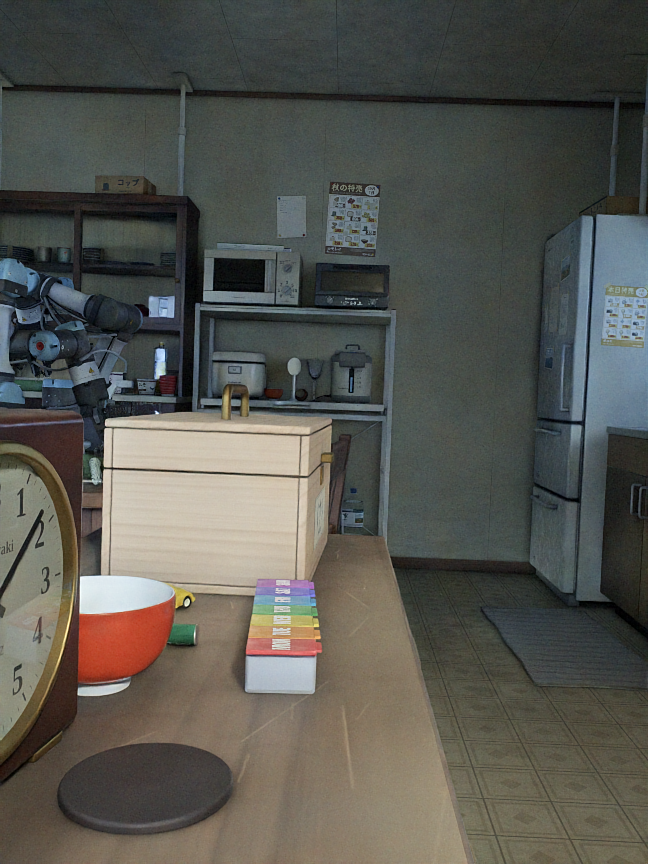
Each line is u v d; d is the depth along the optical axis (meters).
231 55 3.634
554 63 3.590
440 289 4.108
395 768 0.386
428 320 4.117
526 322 4.106
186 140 4.103
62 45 3.595
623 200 3.550
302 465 0.686
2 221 4.130
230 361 3.771
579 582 3.508
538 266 4.091
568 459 3.489
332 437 4.157
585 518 3.494
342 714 0.448
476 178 4.077
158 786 0.348
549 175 4.068
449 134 4.070
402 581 3.885
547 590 3.812
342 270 3.686
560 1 3.031
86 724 0.422
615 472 3.316
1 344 1.533
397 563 4.173
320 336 4.134
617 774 1.951
